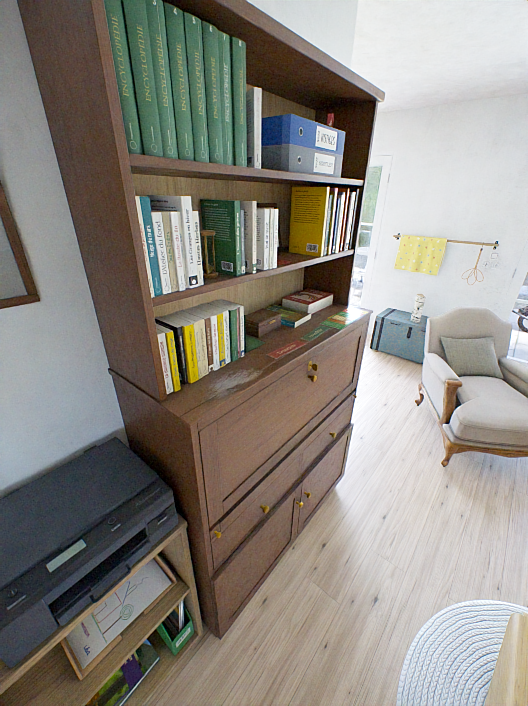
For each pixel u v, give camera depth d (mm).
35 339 801
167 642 1209
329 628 1356
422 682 1203
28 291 744
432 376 2486
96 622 1001
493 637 1332
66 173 704
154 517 862
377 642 1317
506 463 2227
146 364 786
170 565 1167
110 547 748
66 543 712
